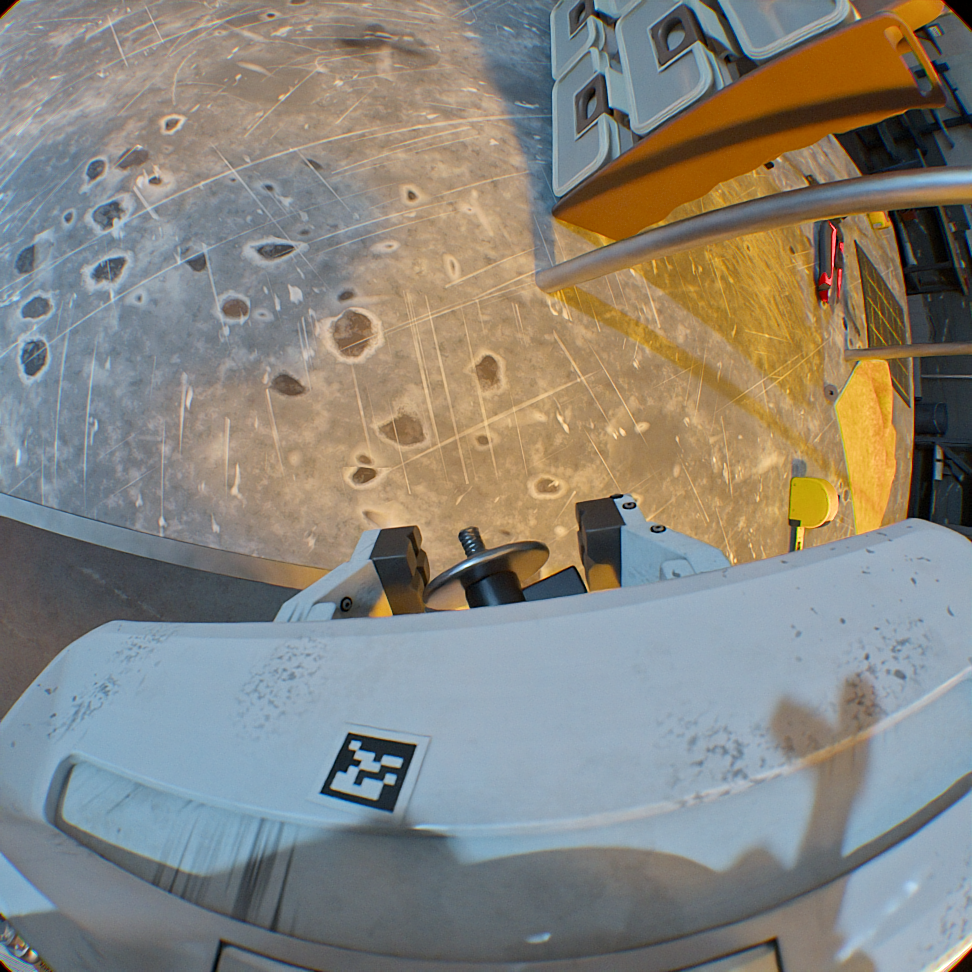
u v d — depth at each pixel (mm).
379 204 223
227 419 206
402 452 243
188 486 200
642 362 301
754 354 355
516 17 238
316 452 225
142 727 50
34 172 125
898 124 2070
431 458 249
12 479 153
